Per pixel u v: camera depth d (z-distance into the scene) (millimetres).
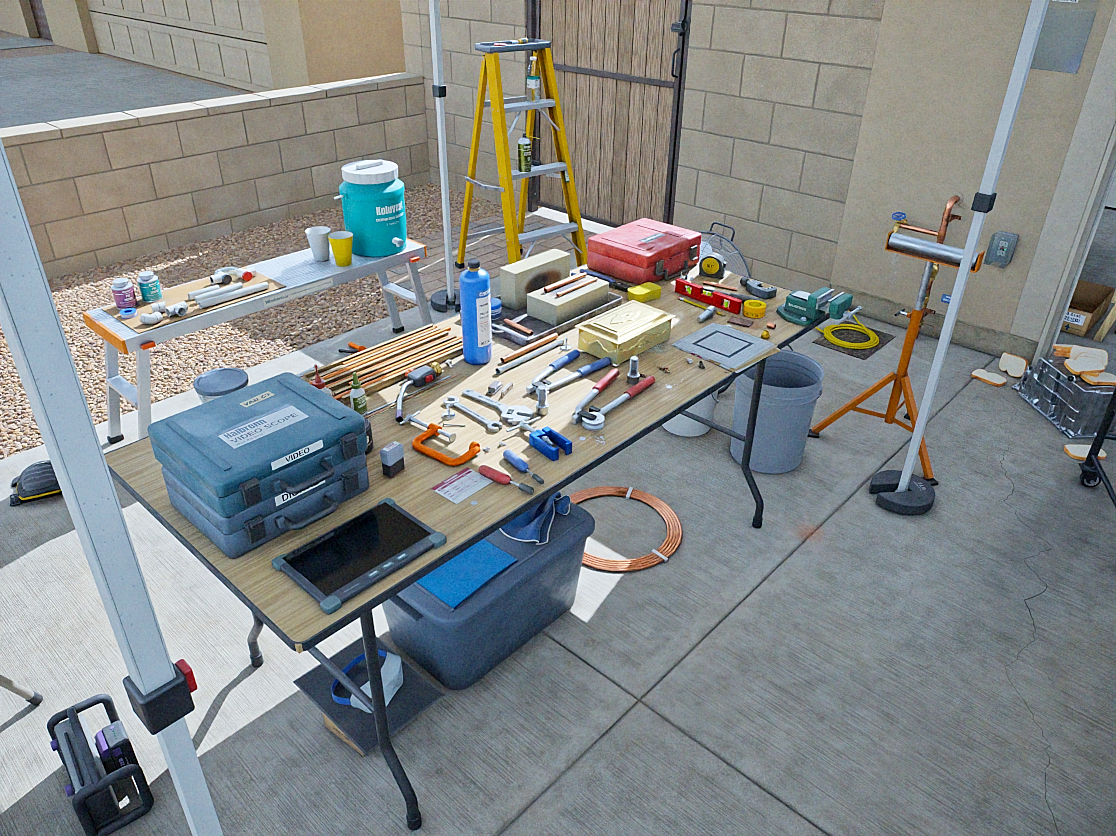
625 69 4652
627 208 5013
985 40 3358
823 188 4064
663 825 1813
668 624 2329
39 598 2390
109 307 2908
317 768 1924
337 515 1556
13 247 577
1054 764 1955
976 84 3439
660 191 4799
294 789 1878
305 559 1428
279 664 2189
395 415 1869
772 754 1970
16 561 2524
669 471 2972
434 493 1619
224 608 2363
